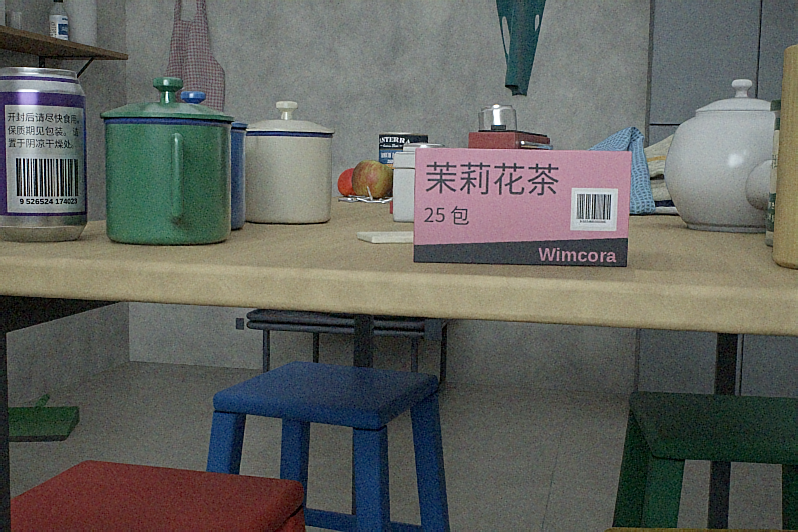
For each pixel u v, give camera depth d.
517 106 3.417
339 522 1.667
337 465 2.560
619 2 3.308
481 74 3.434
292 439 1.652
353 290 0.540
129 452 2.642
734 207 0.913
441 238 0.587
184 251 0.637
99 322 3.610
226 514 0.932
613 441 2.831
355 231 0.852
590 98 3.360
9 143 0.670
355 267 0.558
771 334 0.496
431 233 0.587
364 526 1.343
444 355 3.455
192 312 3.768
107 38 3.585
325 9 3.535
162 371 3.660
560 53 3.367
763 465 2.626
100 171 3.574
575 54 3.356
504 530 2.125
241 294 0.555
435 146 1.561
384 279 0.536
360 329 1.713
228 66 3.638
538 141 0.950
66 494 0.980
